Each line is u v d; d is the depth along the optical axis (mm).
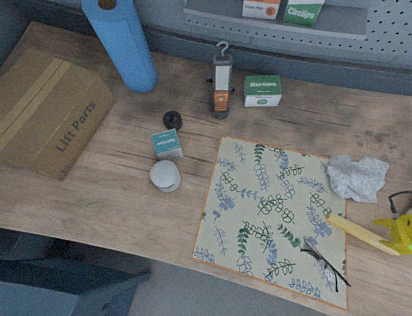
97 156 811
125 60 750
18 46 959
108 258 1540
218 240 717
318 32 618
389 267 699
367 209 749
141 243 717
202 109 871
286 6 652
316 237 720
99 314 883
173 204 754
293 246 712
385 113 859
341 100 878
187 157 807
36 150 669
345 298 673
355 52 787
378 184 752
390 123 846
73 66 761
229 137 831
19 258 1251
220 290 1475
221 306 1450
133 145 824
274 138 830
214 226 730
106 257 1542
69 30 986
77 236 727
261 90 827
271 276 686
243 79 915
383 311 667
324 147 817
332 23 630
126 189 772
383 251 712
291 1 589
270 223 732
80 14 897
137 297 1470
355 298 674
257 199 756
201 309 1446
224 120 855
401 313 667
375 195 759
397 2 622
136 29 695
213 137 833
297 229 727
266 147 817
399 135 830
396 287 684
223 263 697
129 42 700
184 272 1507
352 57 804
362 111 862
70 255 1552
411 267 701
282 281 683
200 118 859
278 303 1456
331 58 822
